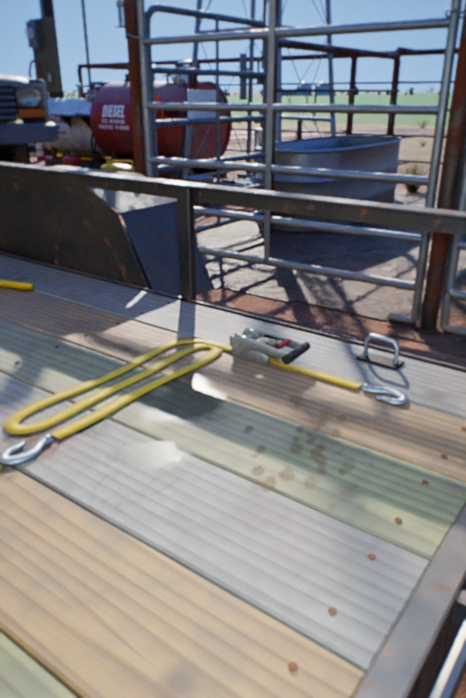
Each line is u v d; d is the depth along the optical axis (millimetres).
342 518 771
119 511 781
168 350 1273
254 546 720
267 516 771
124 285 1705
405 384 1121
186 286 1559
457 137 2309
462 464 881
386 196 5298
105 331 1375
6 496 811
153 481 841
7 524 759
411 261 3711
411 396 1076
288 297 3064
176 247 1790
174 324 1413
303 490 823
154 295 1617
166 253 1754
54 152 8590
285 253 3901
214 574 678
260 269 3553
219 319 1444
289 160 4365
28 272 1825
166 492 818
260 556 705
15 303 1559
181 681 556
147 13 3083
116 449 917
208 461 893
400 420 1000
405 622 612
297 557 703
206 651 586
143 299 1585
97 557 705
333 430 966
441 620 615
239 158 3995
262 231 4528
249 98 6999
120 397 1065
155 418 1006
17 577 676
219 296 3106
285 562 696
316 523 759
